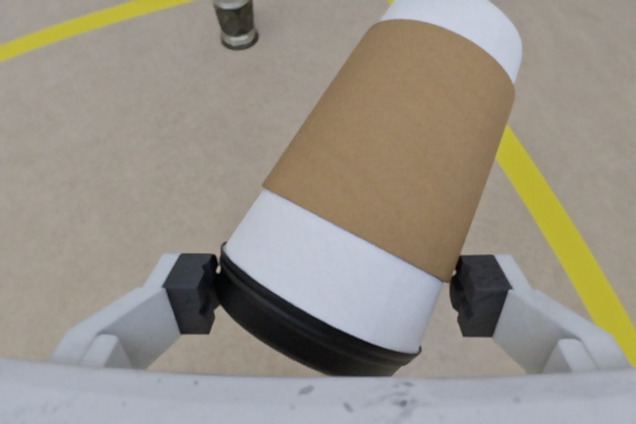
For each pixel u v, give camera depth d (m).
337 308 0.083
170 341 0.100
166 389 0.060
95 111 0.378
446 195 0.089
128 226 0.326
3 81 0.398
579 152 0.365
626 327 0.293
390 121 0.088
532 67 0.412
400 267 0.087
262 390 0.060
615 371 0.060
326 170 0.089
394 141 0.087
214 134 0.367
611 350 0.072
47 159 0.354
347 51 0.415
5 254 0.313
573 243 0.324
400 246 0.085
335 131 0.092
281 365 0.281
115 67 0.404
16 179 0.344
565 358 0.071
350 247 0.085
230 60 0.408
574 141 0.371
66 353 0.074
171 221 0.328
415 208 0.086
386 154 0.086
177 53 0.412
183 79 0.396
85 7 0.450
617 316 0.297
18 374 0.061
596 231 0.330
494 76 0.092
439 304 0.302
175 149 0.359
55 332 0.287
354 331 0.084
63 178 0.345
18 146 0.360
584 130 0.377
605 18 0.459
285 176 0.095
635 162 0.362
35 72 0.403
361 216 0.084
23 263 0.310
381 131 0.087
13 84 0.396
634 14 0.469
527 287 0.091
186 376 0.063
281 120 0.375
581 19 0.454
